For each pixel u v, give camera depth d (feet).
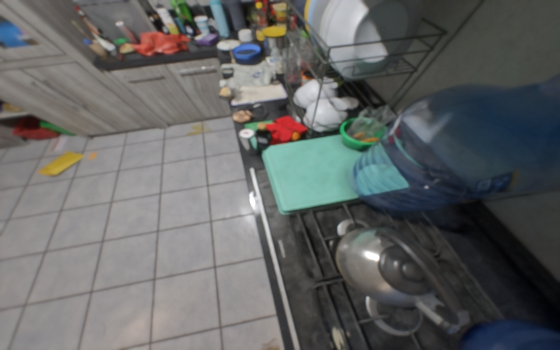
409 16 1.306
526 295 1.410
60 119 5.047
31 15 2.979
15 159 5.736
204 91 5.075
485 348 1.259
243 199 4.724
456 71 1.474
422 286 1.114
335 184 1.964
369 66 1.539
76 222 4.550
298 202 1.869
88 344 3.300
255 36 4.275
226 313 3.471
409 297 1.134
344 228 1.818
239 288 3.679
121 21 3.920
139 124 5.793
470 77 1.397
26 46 3.710
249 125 2.676
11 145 5.938
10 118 5.762
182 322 3.421
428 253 1.281
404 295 1.136
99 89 4.418
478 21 1.259
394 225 1.724
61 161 5.485
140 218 4.546
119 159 5.585
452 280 1.561
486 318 1.421
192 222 4.444
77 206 4.785
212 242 4.178
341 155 2.169
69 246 4.242
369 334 1.395
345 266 1.394
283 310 1.507
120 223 4.496
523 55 1.110
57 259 4.099
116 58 3.940
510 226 1.436
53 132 6.137
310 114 2.333
